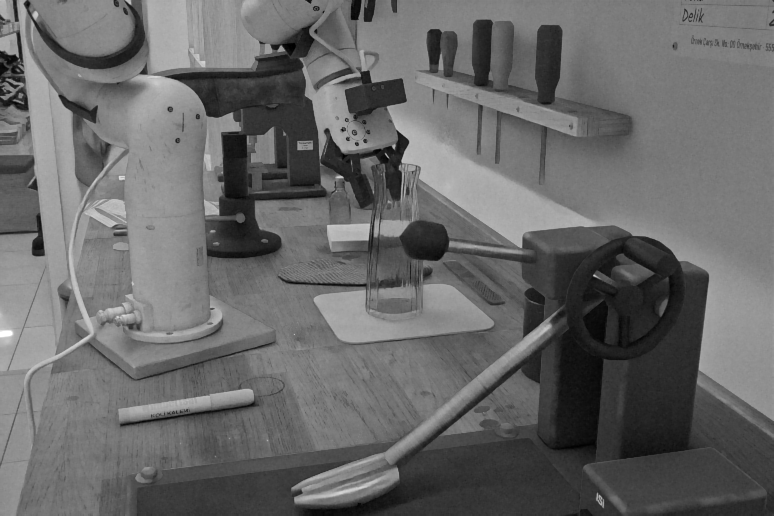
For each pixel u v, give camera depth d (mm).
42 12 931
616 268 684
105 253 1501
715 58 818
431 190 1666
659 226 936
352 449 828
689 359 693
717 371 854
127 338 1087
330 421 916
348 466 742
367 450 827
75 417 923
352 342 1117
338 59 1182
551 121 1017
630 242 614
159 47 3030
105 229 1653
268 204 1853
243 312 1227
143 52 985
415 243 673
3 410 2905
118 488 791
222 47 2159
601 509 634
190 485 759
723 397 816
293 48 1212
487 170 1414
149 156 1016
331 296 1285
